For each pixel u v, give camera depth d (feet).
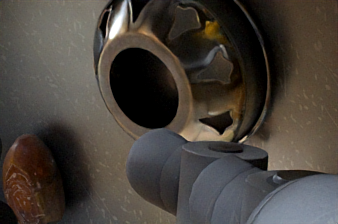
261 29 1.058
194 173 0.651
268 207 0.467
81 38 1.230
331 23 1.007
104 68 1.095
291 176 0.553
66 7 1.225
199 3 1.034
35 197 1.305
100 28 1.144
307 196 0.445
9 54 1.322
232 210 0.580
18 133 1.374
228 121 1.139
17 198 1.326
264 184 0.546
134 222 1.301
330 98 1.043
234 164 0.623
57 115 1.311
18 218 1.341
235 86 1.037
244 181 0.557
